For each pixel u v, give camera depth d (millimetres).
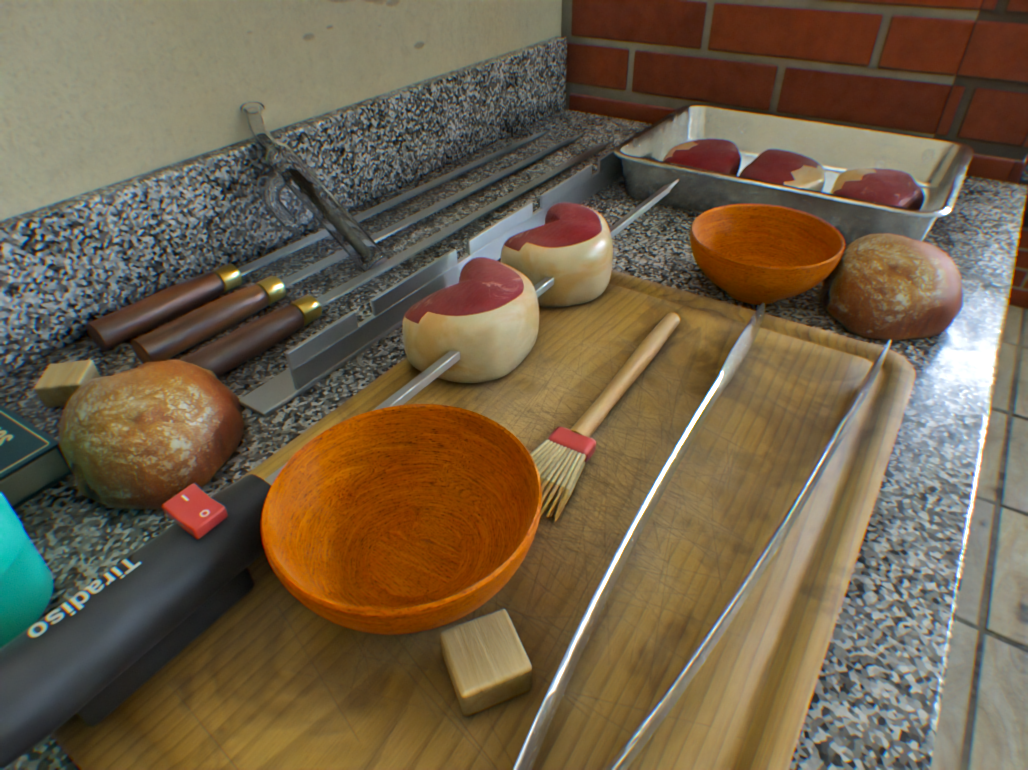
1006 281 572
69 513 381
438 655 282
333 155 675
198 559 276
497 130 892
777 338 467
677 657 279
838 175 772
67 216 488
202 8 540
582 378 434
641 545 326
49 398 453
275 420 443
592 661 278
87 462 361
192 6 533
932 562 343
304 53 633
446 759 248
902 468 397
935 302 480
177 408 377
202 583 276
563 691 255
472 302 412
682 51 893
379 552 316
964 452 407
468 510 327
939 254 493
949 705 1152
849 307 500
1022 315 2147
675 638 286
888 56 764
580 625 269
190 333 500
